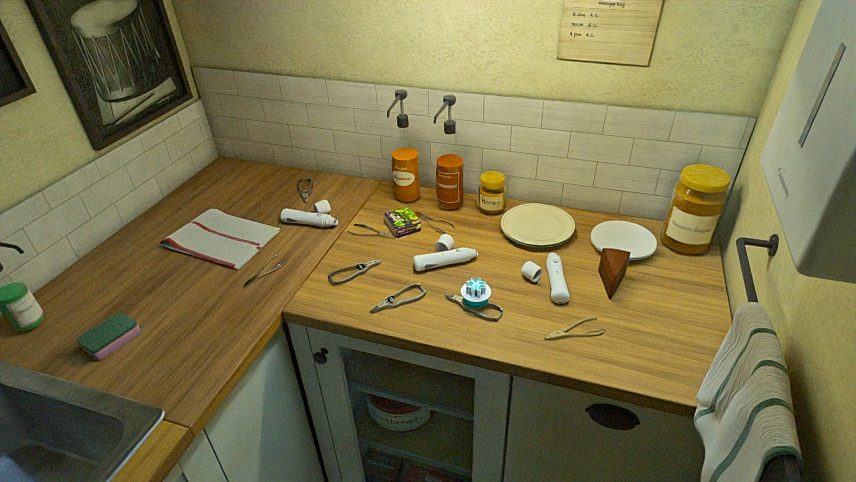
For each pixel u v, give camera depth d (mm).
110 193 1404
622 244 1311
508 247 1335
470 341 1088
